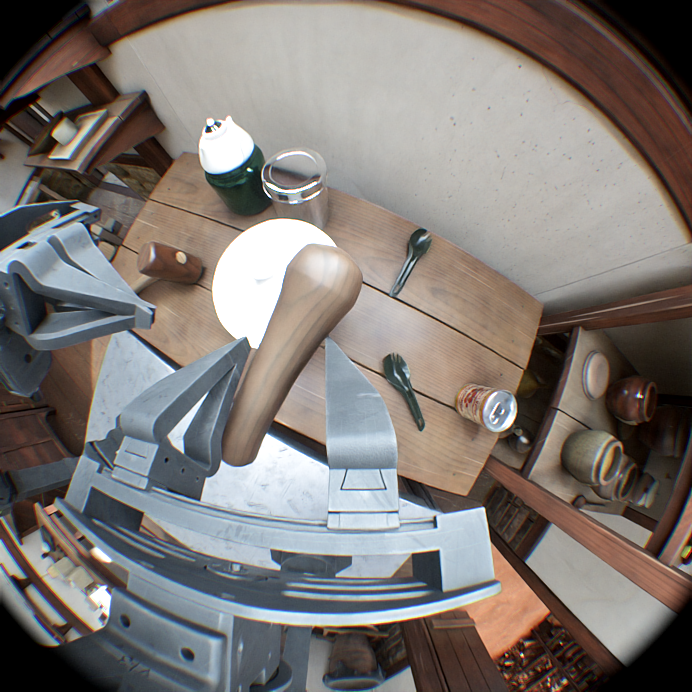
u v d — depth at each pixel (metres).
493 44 0.111
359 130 0.352
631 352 0.433
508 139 0.233
